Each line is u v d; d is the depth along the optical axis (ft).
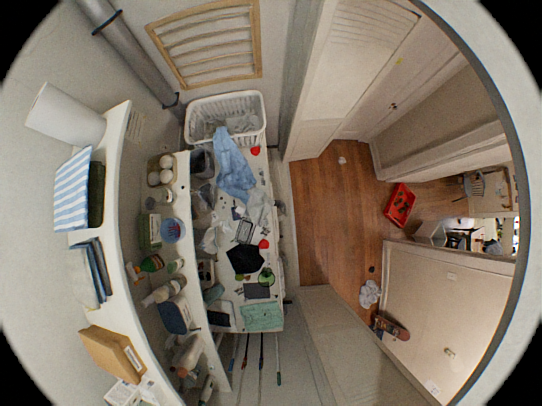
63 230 0.679
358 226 6.740
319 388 1.930
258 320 3.604
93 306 0.658
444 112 2.591
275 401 1.806
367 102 4.072
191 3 0.941
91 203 0.799
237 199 3.835
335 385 1.648
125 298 0.857
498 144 1.236
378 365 1.861
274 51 2.156
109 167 0.918
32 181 0.454
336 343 2.864
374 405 0.964
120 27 0.723
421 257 4.223
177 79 2.385
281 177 6.852
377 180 6.871
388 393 1.087
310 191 6.827
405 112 4.174
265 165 3.885
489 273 1.443
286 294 6.550
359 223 6.748
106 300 0.783
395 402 0.841
